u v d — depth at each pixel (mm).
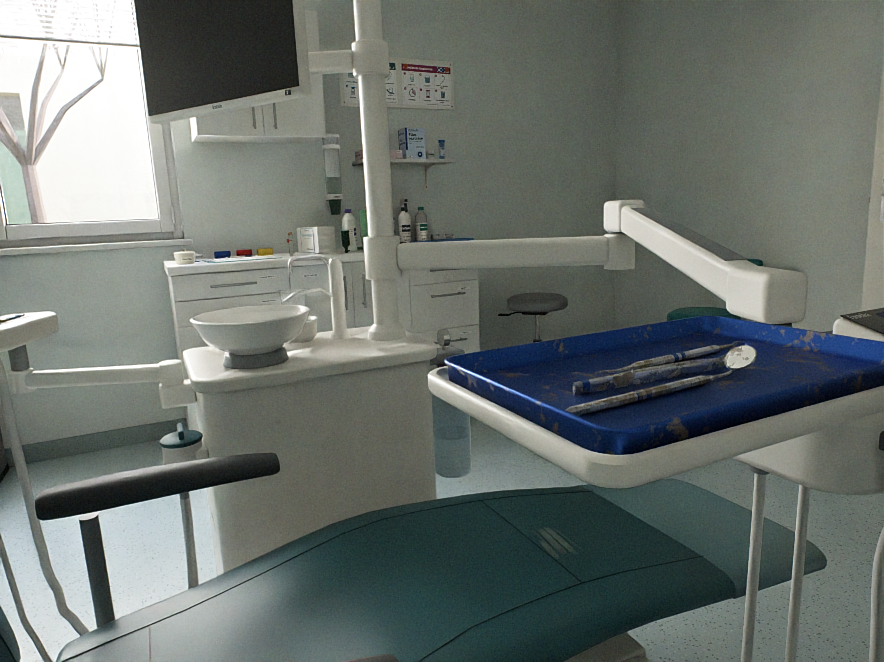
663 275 3779
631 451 292
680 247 1020
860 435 505
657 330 537
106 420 2916
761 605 1599
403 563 931
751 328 526
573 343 496
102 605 994
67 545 2055
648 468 282
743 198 3216
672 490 1285
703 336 545
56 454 2834
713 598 922
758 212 3148
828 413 339
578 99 3830
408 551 958
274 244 3140
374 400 1327
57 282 2744
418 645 764
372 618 833
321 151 3175
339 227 3277
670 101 3570
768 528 1133
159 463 2725
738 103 3176
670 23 3503
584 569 908
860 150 2672
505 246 1381
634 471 279
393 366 1335
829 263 2852
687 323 553
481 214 3648
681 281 3657
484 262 1395
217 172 2969
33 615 1690
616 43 3894
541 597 834
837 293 2836
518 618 795
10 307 2680
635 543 1012
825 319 2901
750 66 3091
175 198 2972
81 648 897
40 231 2731
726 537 1074
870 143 2633
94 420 2894
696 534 1072
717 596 926
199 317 1282
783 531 1128
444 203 3530
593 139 3927
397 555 954
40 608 1720
